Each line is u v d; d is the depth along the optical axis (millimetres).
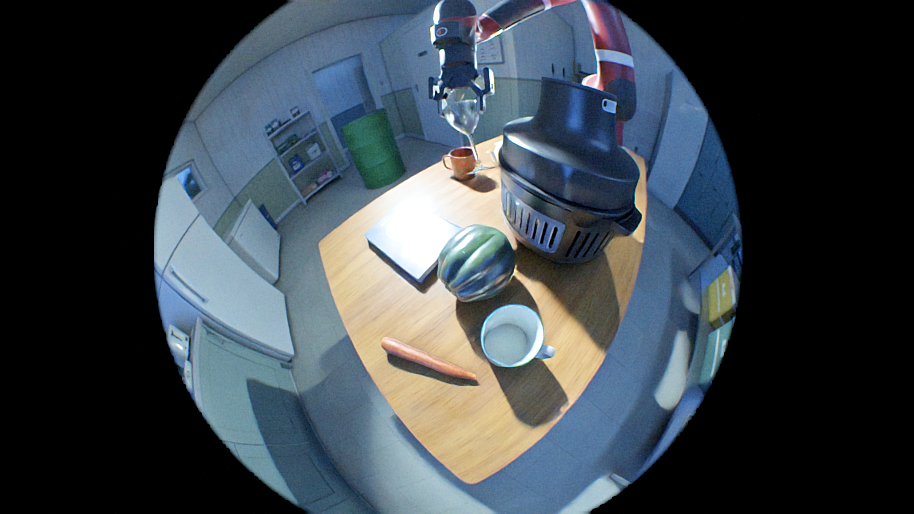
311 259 1590
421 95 2092
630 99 165
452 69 249
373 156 1776
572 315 279
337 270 440
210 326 318
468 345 291
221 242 616
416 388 254
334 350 1004
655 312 680
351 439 600
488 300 334
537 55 954
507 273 281
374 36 1410
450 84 272
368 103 3187
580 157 178
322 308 1222
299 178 2354
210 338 272
